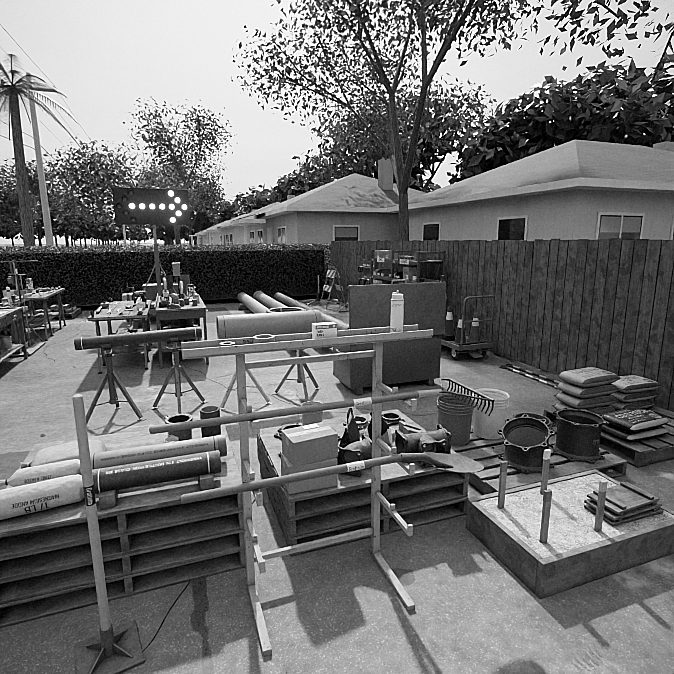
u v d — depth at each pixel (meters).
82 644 2.042
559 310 5.851
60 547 2.179
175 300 6.942
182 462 2.401
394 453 2.293
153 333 4.646
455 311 8.028
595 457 3.487
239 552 2.552
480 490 3.266
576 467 3.392
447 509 3.051
